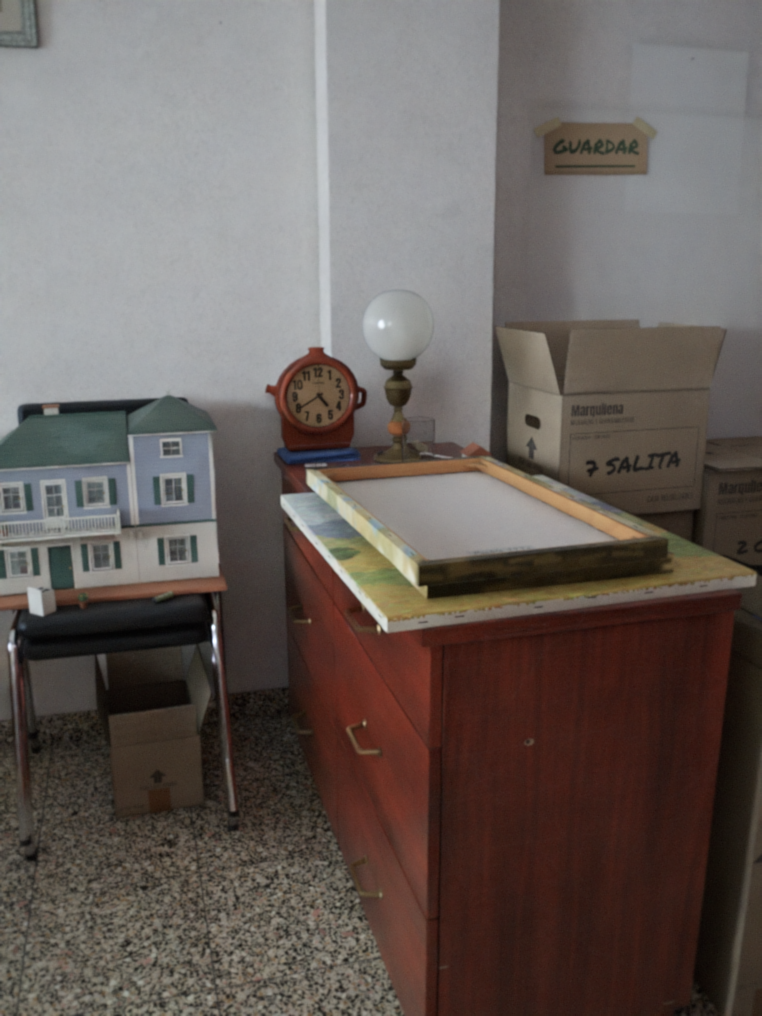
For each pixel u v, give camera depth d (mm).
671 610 1211
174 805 2077
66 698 2369
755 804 1366
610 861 1310
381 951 1537
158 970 1592
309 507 1618
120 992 1541
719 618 1253
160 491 1930
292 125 2169
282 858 1905
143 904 1763
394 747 1351
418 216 2182
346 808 1737
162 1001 1522
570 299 2466
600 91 2346
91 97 2039
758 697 1344
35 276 2101
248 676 2489
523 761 1225
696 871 1360
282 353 2297
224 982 1566
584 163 2379
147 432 1882
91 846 1943
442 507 1502
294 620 1968
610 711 1243
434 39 2090
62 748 2347
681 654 1251
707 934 1510
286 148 2178
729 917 1447
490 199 2218
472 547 1287
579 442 2129
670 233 2496
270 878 1841
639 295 2517
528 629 1159
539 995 1339
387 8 2046
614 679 1231
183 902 1769
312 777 2213
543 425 2191
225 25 2075
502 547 1286
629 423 2155
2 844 1947
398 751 1330
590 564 1202
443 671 1160
